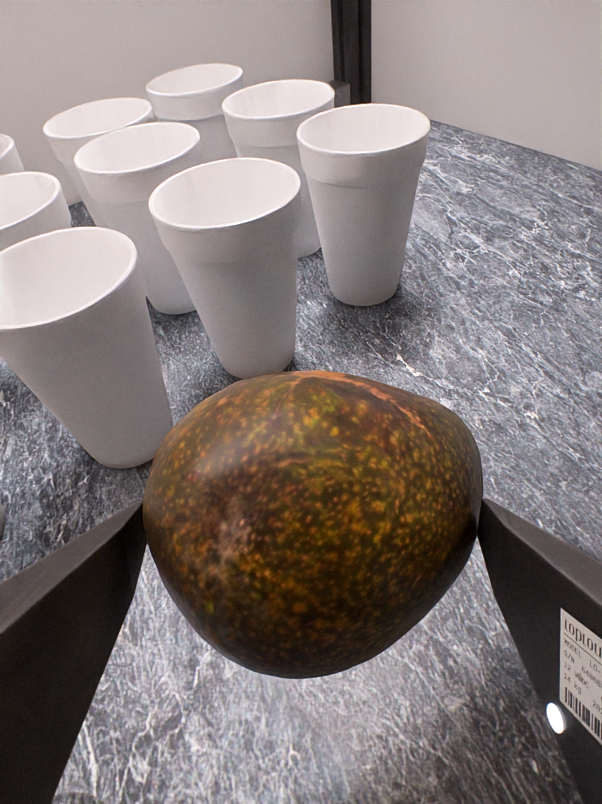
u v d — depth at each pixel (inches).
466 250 18.93
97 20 21.48
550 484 12.01
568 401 13.64
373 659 9.83
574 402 13.60
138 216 14.76
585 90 20.99
